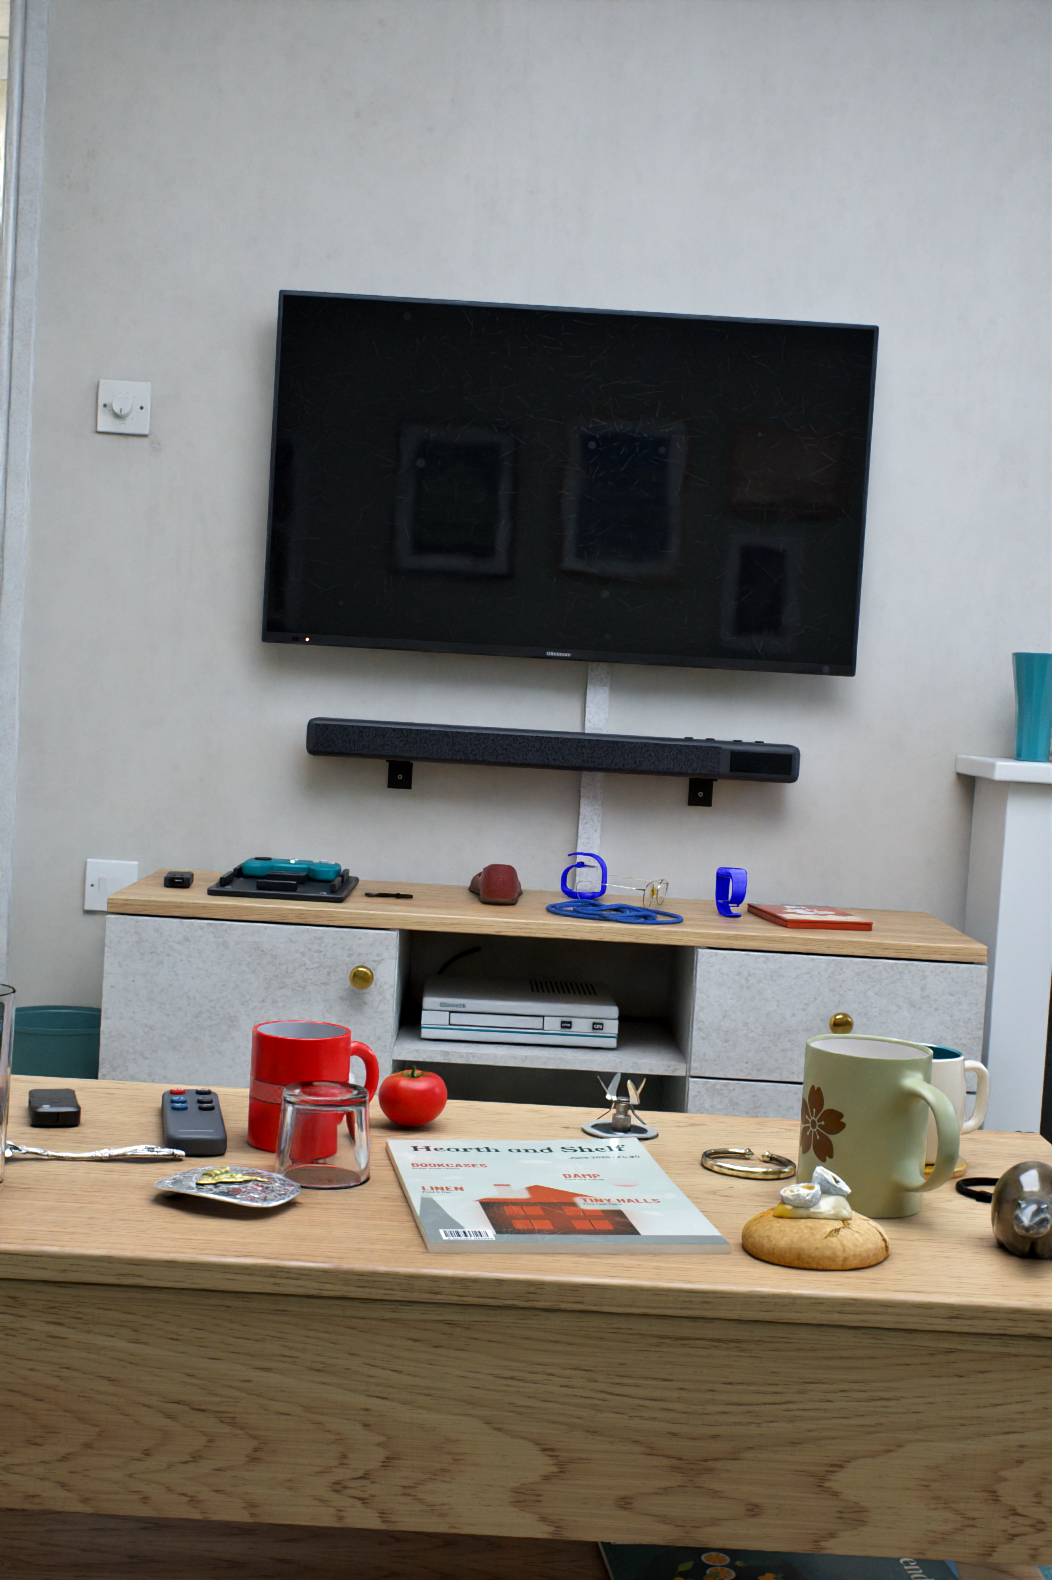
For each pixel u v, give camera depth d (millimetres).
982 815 3044
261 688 3115
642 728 3121
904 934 2773
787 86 3061
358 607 3033
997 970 2915
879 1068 1407
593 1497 1247
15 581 3087
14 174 3052
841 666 3041
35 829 3128
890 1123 1410
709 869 3135
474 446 3018
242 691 3115
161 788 3124
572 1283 1228
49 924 3137
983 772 2933
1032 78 3062
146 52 3055
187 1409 1242
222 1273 1227
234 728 3119
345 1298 1239
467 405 3015
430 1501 1247
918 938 2735
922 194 3072
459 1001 2762
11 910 3135
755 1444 1245
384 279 3077
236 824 3128
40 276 3075
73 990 3143
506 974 3083
